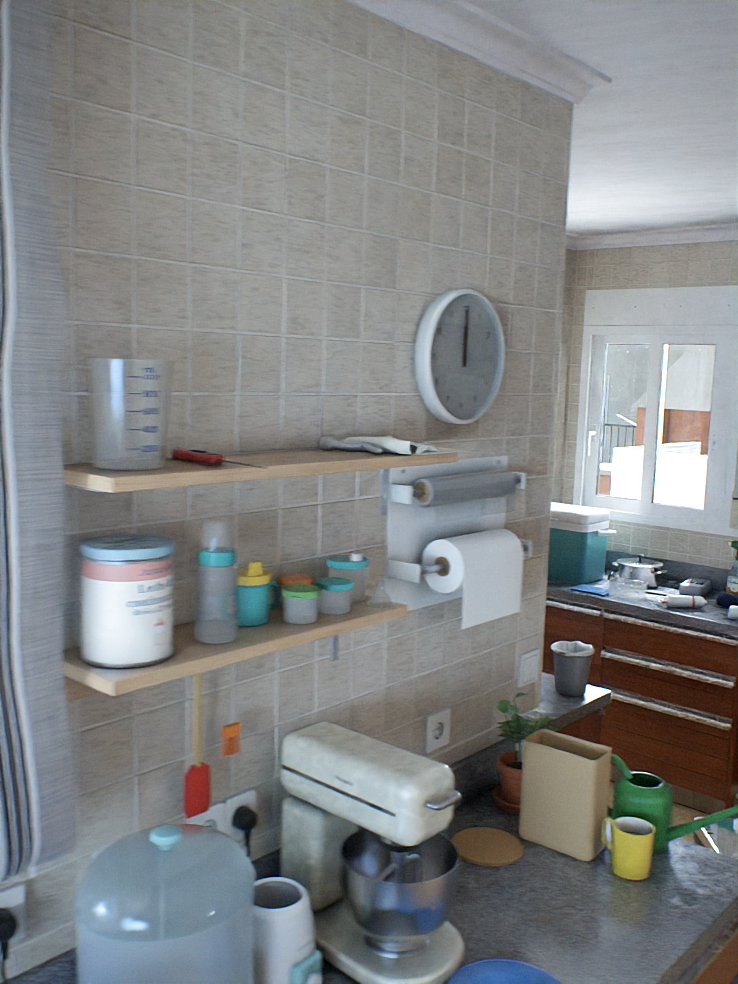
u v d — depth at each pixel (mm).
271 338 1611
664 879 1882
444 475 2012
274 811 1743
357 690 1882
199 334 1496
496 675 2264
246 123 1521
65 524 1355
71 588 1373
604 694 2967
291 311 1639
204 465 1386
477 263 2028
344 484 1788
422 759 1571
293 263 1630
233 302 1541
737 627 3841
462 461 2055
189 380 1493
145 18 1363
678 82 2264
